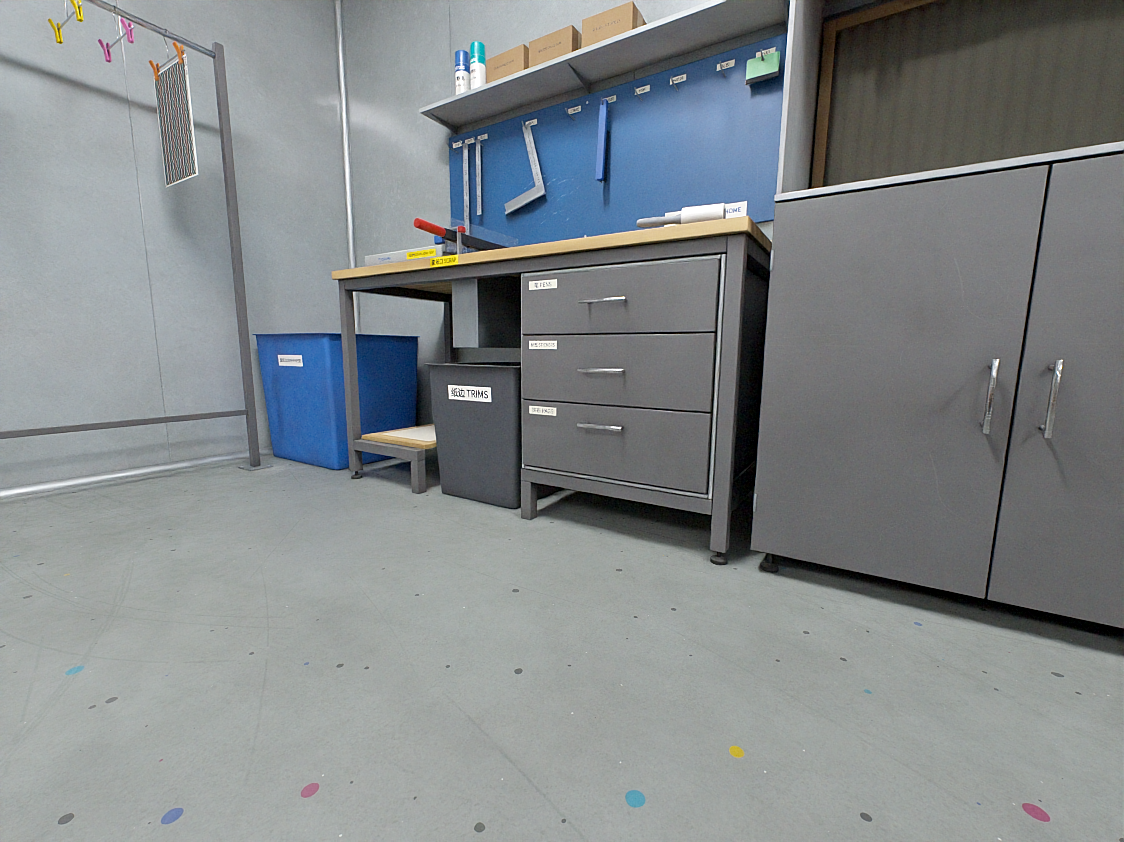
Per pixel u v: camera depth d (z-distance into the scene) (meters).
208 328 2.299
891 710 0.757
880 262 0.997
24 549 1.334
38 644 0.909
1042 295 0.877
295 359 2.244
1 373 1.765
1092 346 0.851
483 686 0.803
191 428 2.276
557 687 0.802
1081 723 0.735
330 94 2.698
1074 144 1.165
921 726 0.725
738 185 1.711
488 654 0.887
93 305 1.956
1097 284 0.839
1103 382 0.850
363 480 2.058
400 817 0.578
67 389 1.913
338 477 2.104
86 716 0.733
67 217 1.873
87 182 1.911
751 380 1.555
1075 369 0.866
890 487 1.036
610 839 0.554
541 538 1.437
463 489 1.807
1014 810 0.594
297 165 2.580
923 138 1.314
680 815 0.583
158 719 0.728
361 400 2.281
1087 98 1.140
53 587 1.124
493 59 2.005
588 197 2.022
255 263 2.448
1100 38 1.121
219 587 1.129
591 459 1.422
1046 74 1.169
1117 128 1.133
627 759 0.662
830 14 1.366
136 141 2.024
